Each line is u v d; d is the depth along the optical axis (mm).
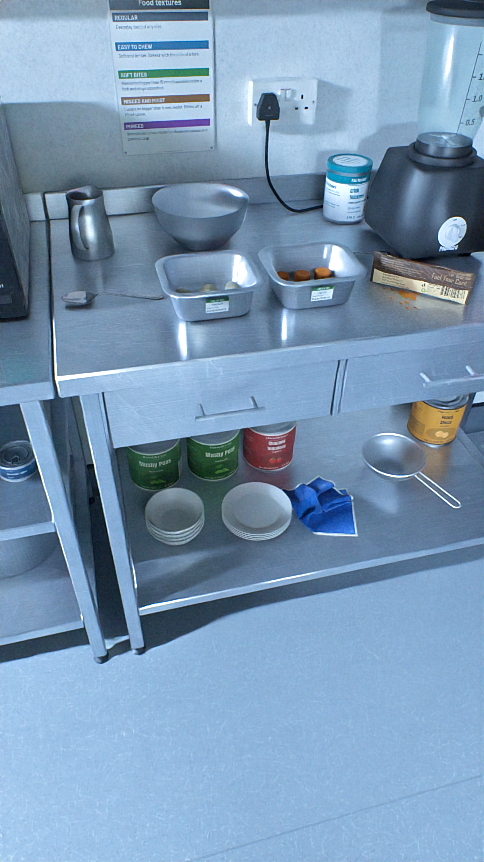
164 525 1537
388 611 1641
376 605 1654
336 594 1678
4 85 1194
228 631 1588
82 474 1737
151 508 1547
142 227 1343
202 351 973
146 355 962
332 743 1380
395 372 1118
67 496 1153
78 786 1306
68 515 1148
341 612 1636
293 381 1071
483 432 2211
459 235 1195
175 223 1180
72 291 1117
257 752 1363
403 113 1424
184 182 1392
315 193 1478
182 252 1250
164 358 956
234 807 1280
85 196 1206
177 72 1251
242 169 1414
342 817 1269
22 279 1022
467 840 1243
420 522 1620
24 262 1091
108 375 930
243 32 1237
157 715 1421
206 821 1260
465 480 1743
